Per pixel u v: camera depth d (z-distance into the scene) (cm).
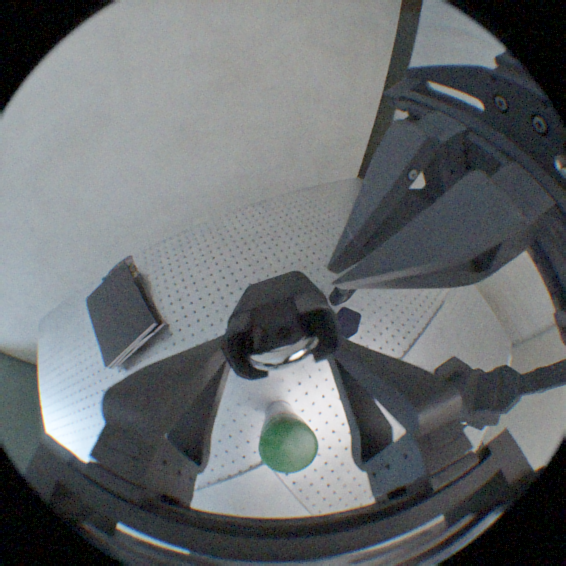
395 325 40.9
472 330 39.5
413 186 86.7
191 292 43.3
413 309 43.4
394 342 38.6
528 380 10.5
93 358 31.0
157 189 48.7
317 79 42.0
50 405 19.4
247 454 25.6
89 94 14.5
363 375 6.1
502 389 16.4
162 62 19.7
